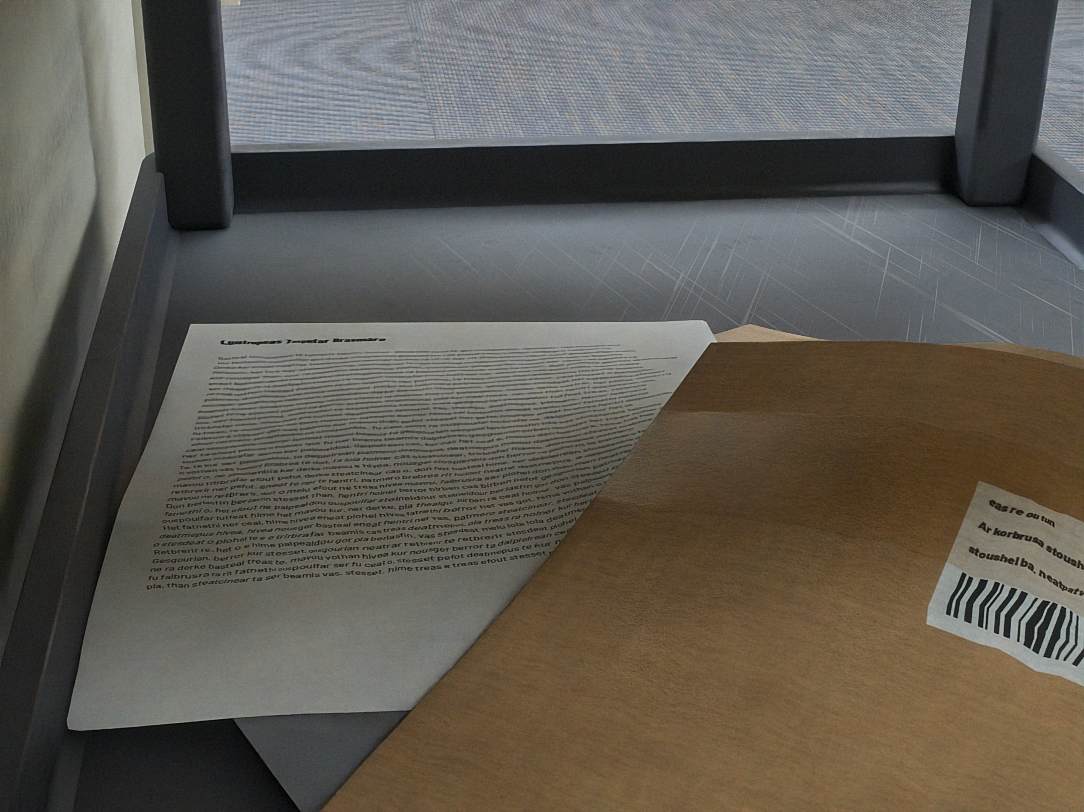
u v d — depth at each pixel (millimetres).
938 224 818
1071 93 1619
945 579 453
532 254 773
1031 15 797
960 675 434
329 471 567
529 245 783
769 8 1919
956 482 472
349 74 1639
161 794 428
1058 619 444
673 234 799
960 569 454
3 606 531
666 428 534
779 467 497
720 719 431
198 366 658
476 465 566
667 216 822
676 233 801
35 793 405
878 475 480
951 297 734
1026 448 478
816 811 407
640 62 1695
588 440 573
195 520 541
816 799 410
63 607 457
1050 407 490
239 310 710
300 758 430
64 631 457
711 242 791
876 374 519
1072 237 787
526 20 1849
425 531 529
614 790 413
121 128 882
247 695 453
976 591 450
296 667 465
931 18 1889
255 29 1796
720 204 839
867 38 1800
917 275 757
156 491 560
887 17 1890
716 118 1523
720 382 546
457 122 1500
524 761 421
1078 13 1926
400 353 666
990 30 800
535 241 788
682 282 745
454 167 826
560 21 1847
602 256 772
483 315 709
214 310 709
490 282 742
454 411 607
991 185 834
